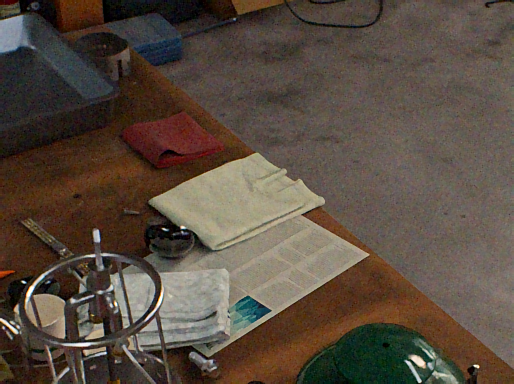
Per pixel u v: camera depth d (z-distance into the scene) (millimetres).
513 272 2928
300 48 3805
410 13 4023
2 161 1774
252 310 1520
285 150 3332
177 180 1749
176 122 1863
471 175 3260
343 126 3441
